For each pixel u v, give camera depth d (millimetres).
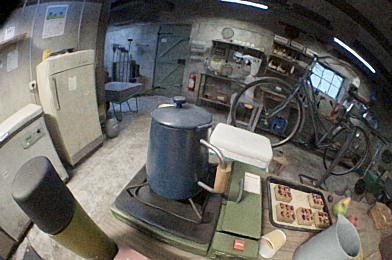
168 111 222
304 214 395
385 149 1819
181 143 217
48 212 77
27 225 431
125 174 1341
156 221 271
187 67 2906
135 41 2627
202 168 270
